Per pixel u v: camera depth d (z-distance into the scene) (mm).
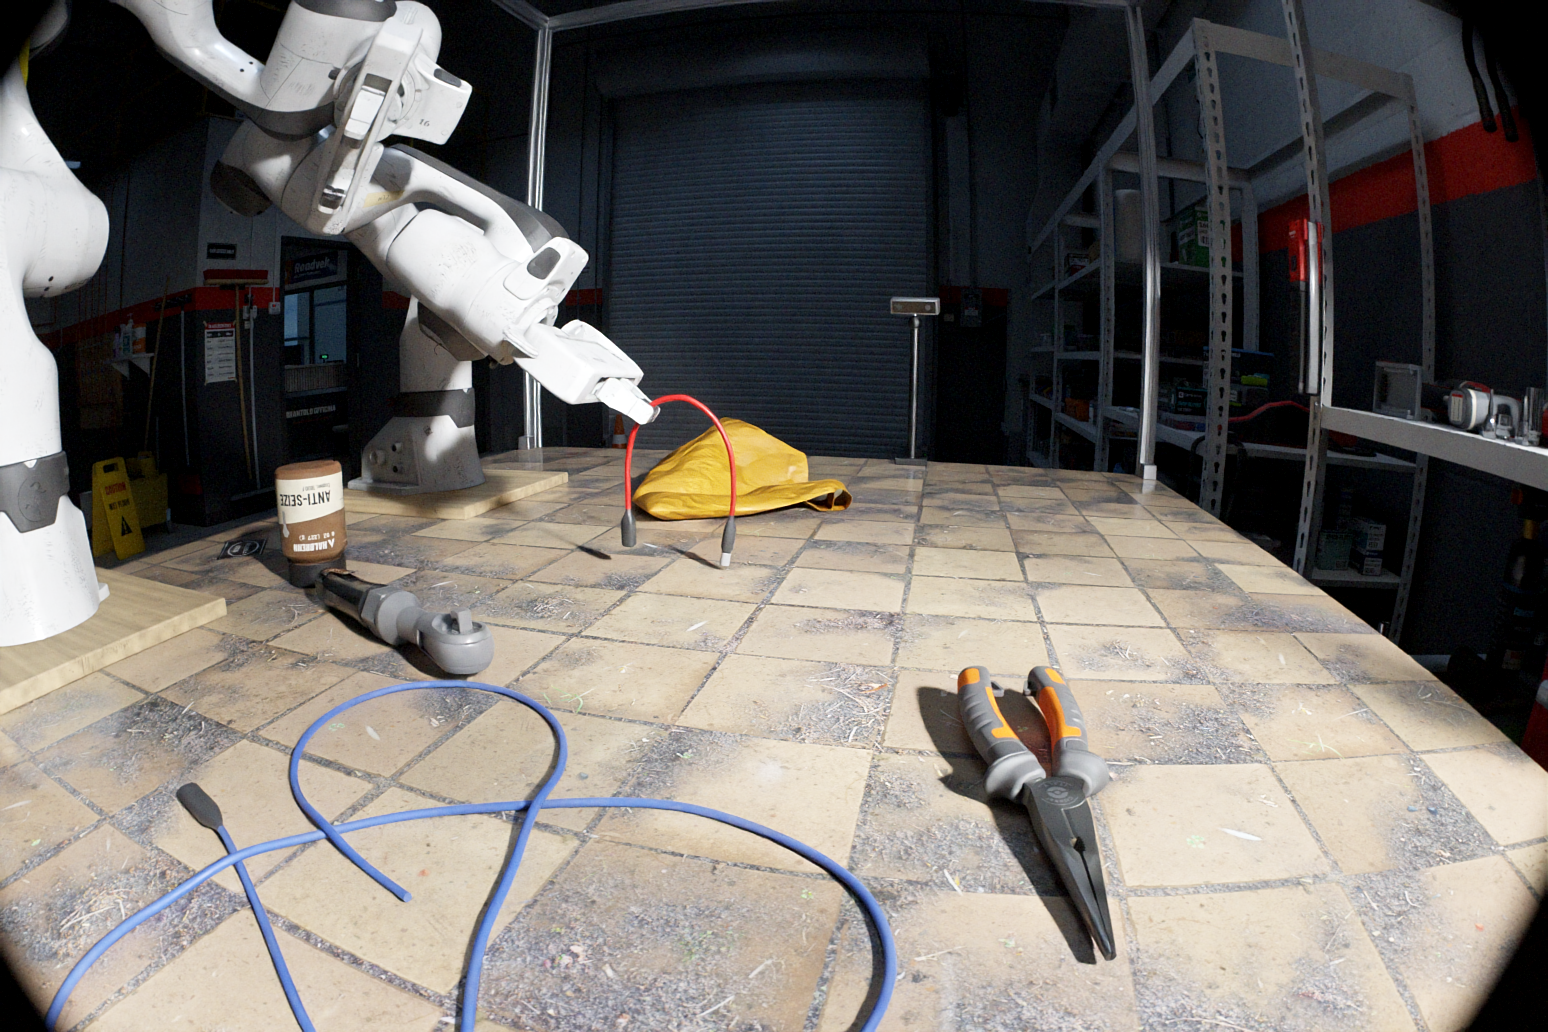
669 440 7588
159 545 3981
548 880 284
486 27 7242
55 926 177
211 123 3925
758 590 677
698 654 532
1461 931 179
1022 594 664
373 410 6187
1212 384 1368
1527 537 705
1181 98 3052
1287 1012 178
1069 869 268
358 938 231
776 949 250
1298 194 1951
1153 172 1238
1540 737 377
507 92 7351
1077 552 808
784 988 230
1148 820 314
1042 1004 212
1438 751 318
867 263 6834
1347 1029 160
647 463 1418
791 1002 223
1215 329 1337
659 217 7205
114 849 238
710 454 1110
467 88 596
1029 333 6013
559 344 605
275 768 339
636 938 253
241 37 7416
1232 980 202
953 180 6545
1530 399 498
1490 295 999
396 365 6342
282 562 723
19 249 355
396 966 221
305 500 623
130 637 446
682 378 7441
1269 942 216
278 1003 188
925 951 246
